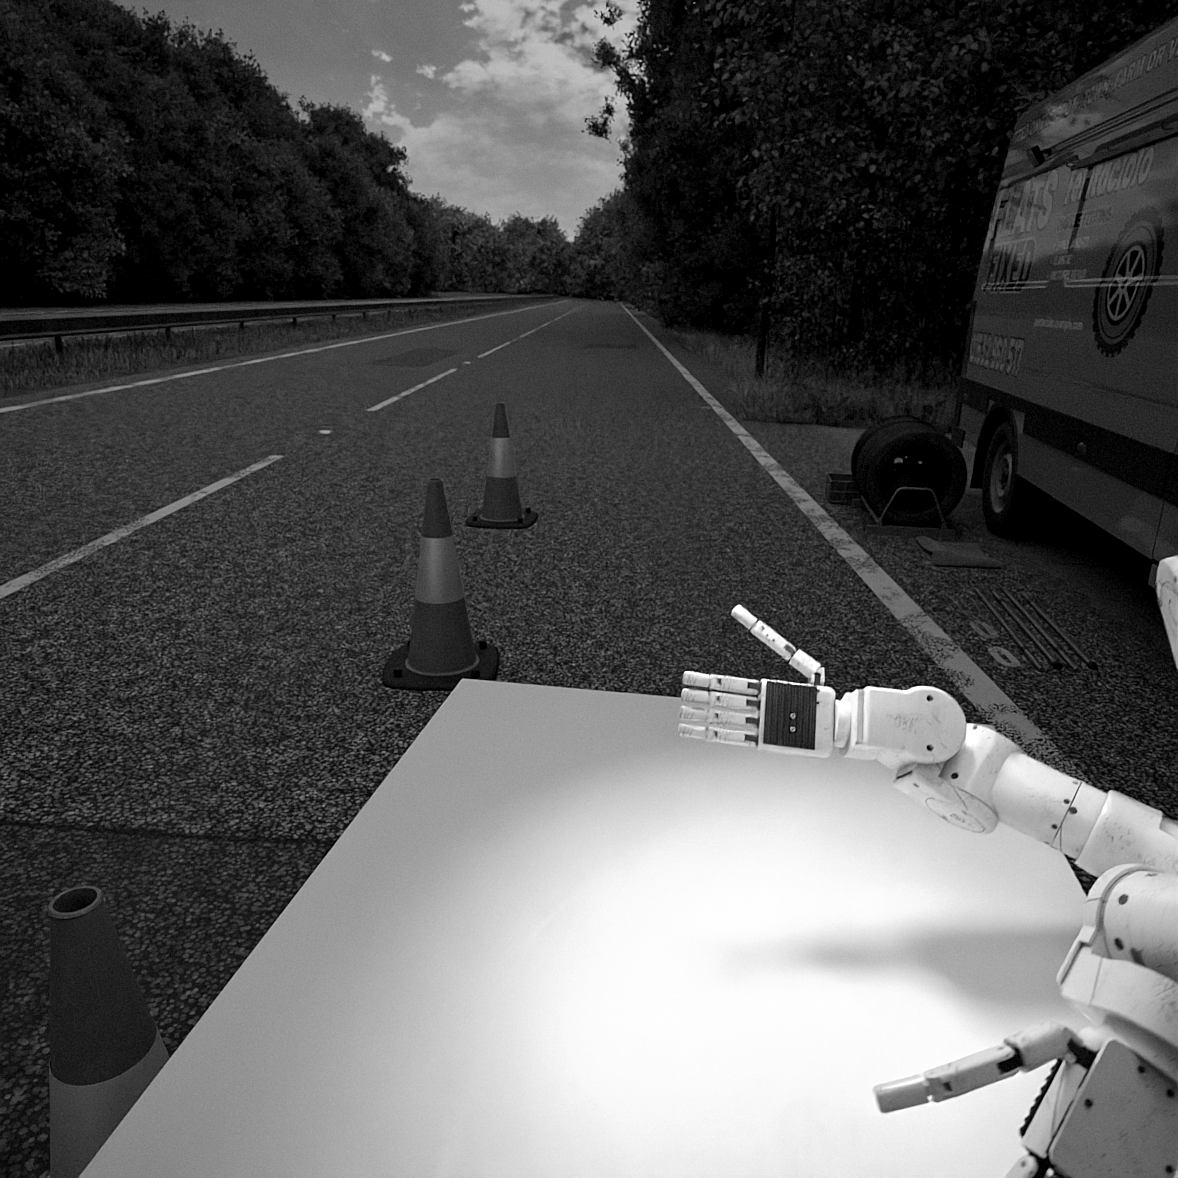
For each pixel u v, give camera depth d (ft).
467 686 5.155
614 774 4.235
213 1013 2.808
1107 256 13.478
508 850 3.648
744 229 74.042
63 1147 3.426
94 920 3.300
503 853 3.628
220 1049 2.676
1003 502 18.574
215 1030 2.744
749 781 4.191
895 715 3.151
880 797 4.073
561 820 3.860
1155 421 11.458
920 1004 2.884
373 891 3.388
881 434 18.623
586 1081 2.585
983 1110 2.511
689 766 4.316
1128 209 12.941
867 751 3.233
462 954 3.073
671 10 85.393
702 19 78.505
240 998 2.869
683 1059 2.664
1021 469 16.533
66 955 3.268
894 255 41.347
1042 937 3.194
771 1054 2.686
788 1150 2.385
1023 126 18.558
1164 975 1.853
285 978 2.955
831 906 3.341
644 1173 2.317
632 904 3.336
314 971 2.987
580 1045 2.709
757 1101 2.529
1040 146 17.232
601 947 3.115
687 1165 2.340
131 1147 2.368
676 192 86.786
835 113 38.467
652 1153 2.372
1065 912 3.326
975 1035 2.766
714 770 4.283
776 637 3.442
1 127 100.287
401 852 3.625
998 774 3.142
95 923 3.303
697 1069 2.631
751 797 4.058
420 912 3.277
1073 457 14.091
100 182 114.119
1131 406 12.171
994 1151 2.391
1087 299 13.955
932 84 30.976
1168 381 11.183
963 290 38.940
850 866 3.577
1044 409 15.411
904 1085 1.734
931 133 32.491
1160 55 12.508
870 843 3.729
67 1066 3.353
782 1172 2.325
